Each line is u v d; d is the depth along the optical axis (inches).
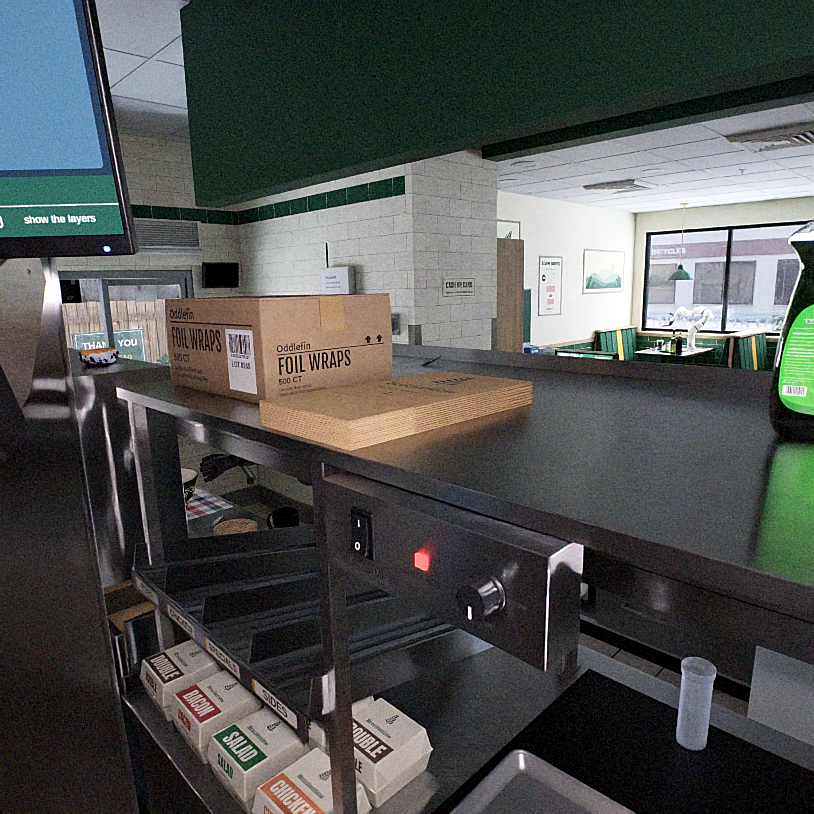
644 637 101.99
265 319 33.56
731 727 41.61
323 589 28.64
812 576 13.28
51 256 21.00
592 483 19.96
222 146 81.29
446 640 36.39
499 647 18.36
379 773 35.47
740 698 94.78
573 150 181.60
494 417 30.28
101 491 46.05
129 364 50.37
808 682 57.38
